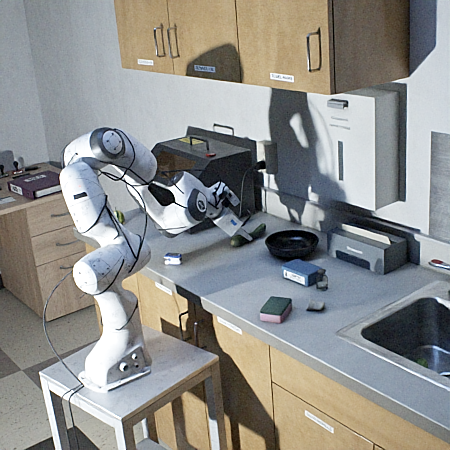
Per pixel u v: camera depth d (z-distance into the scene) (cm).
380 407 163.7
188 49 231.0
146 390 195.7
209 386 212.3
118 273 192.1
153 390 195.5
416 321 198.6
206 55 224.0
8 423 306.9
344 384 166.7
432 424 146.7
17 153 428.2
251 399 209.5
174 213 221.0
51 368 210.3
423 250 215.6
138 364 201.9
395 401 154.1
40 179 384.2
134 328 201.1
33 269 382.1
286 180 261.7
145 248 200.8
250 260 232.0
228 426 225.8
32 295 396.7
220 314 203.3
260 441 212.3
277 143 259.8
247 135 272.8
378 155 208.8
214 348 218.7
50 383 206.5
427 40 195.2
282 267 216.2
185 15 227.0
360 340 178.7
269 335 186.2
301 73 191.8
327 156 224.0
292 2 186.8
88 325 387.8
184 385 201.3
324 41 181.6
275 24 194.5
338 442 180.7
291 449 199.6
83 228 191.9
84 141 194.2
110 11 330.0
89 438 293.1
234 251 240.2
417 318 198.7
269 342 187.1
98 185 193.2
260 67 204.7
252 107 265.5
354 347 176.2
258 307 200.4
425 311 199.1
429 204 211.0
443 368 190.5
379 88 213.9
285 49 194.1
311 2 181.3
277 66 198.7
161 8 236.8
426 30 194.5
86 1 346.1
